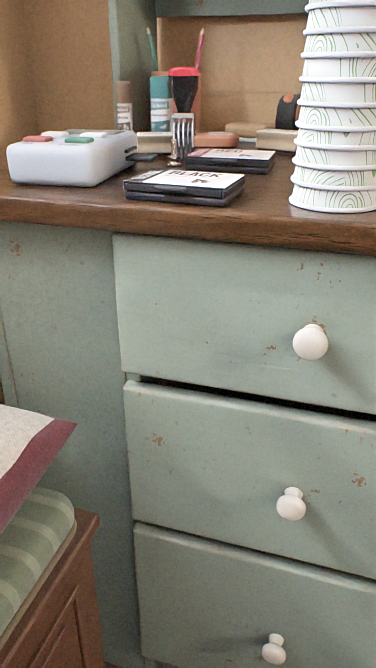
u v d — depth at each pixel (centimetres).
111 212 47.1
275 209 45.0
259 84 95.9
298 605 63.9
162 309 51.3
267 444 54.7
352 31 37.9
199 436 56.9
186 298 50.0
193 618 71.2
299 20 89.7
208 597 68.3
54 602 54.5
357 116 40.5
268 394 51.9
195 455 58.3
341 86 39.9
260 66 94.6
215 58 96.2
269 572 62.9
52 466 69.2
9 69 100.8
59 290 56.5
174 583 69.1
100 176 53.3
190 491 60.9
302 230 42.7
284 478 56.0
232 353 51.1
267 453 55.2
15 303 59.1
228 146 77.2
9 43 99.8
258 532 60.6
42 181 53.1
